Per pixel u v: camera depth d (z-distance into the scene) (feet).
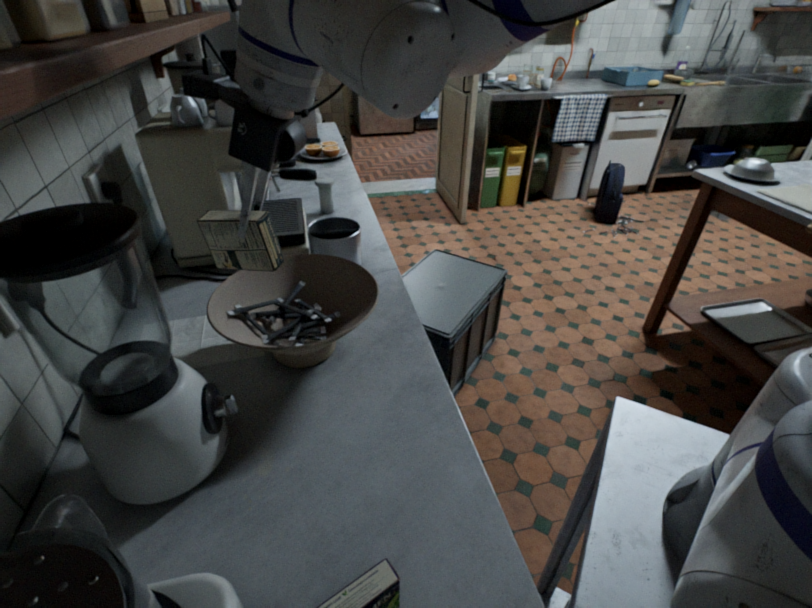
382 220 11.436
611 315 8.055
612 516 1.959
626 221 11.493
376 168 14.937
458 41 1.476
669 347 7.322
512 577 1.676
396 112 1.341
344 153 6.009
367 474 2.034
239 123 1.686
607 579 1.745
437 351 5.614
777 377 1.451
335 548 1.759
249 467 2.060
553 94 10.491
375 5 1.197
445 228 11.064
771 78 13.363
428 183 13.758
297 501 1.922
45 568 0.939
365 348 2.767
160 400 1.752
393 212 11.870
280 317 2.693
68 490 1.958
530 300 8.439
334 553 1.743
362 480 2.008
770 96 11.928
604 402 6.309
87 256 1.292
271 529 1.820
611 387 6.555
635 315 8.060
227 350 2.740
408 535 1.804
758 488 1.022
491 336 7.261
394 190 13.235
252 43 1.513
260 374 2.569
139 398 1.685
